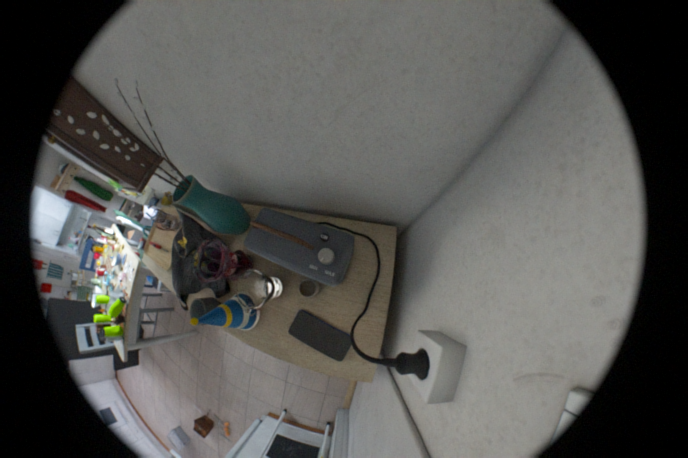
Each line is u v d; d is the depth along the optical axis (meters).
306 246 0.216
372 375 0.240
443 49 0.057
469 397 0.060
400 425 0.104
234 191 0.400
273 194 0.372
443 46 0.055
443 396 0.078
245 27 0.054
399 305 0.332
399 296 0.349
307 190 0.320
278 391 0.731
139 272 0.489
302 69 0.097
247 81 0.107
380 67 0.087
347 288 0.327
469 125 0.108
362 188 0.272
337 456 0.266
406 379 0.174
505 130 0.085
